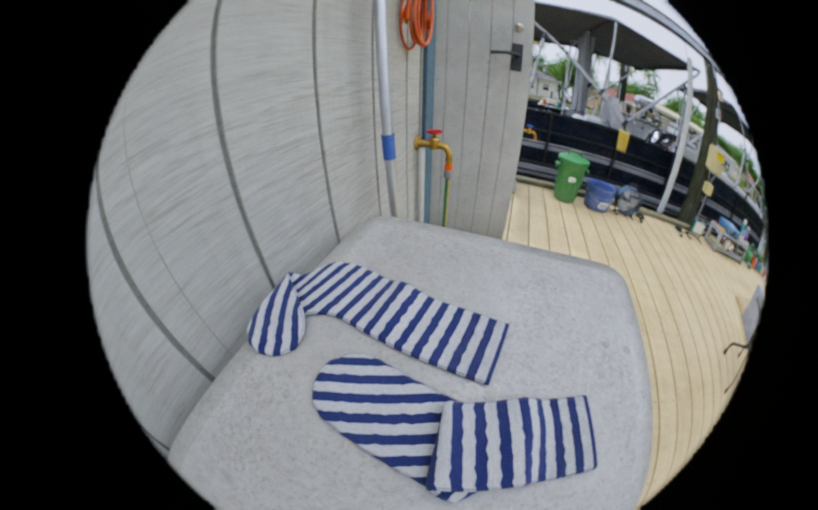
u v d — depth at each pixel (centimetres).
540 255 42.8
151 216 16.9
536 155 271.0
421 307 32.1
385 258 41.1
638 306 101.7
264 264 38.2
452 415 19.6
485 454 16.4
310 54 33.0
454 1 73.6
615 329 28.8
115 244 11.9
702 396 48.5
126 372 10.1
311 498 12.8
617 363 24.4
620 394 20.9
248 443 15.8
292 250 43.5
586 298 34.0
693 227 155.0
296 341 26.7
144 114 11.7
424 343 27.8
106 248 10.0
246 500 9.8
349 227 61.0
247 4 16.8
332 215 54.6
